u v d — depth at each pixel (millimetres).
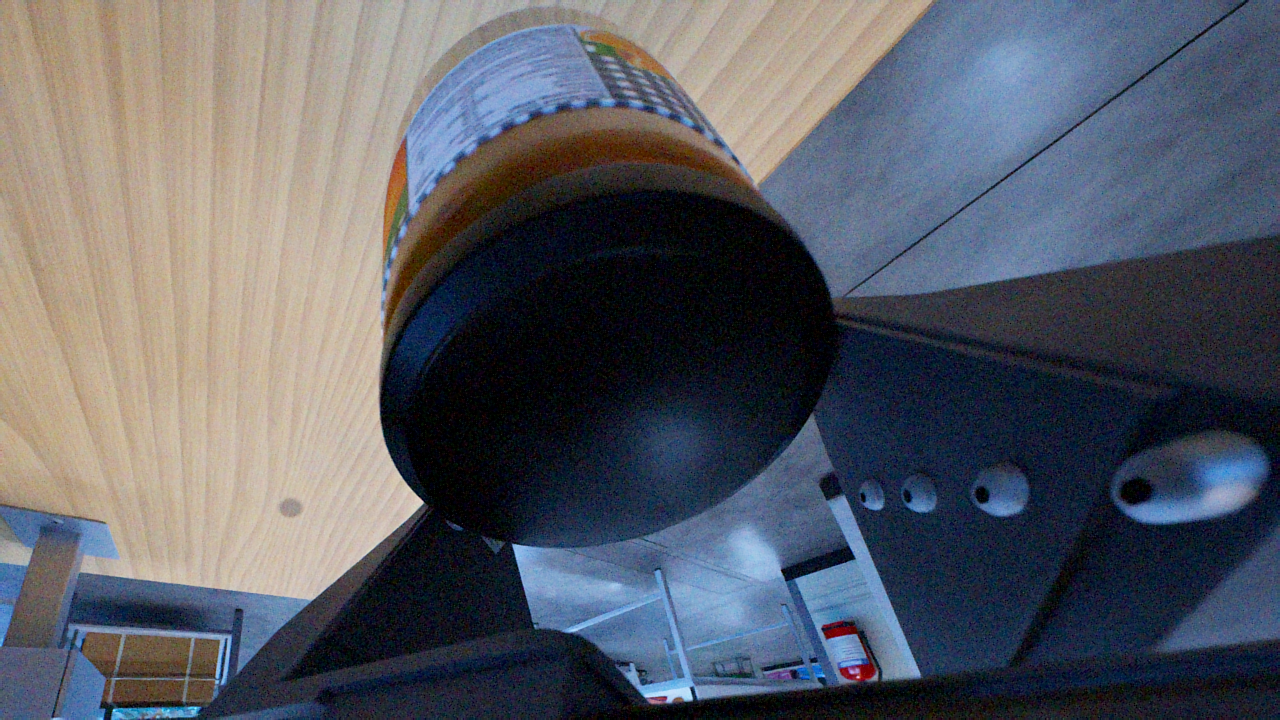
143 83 130
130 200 156
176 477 305
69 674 288
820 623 2293
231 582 486
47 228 162
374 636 63
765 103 147
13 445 263
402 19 123
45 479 294
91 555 395
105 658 1958
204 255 175
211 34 123
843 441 64
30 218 159
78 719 318
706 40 132
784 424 62
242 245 173
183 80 130
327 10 120
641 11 126
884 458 54
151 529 366
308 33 124
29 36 120
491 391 52
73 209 157
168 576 456
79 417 247
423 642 71
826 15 130
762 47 135
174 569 442
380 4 120
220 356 219
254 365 225
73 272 177
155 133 141
